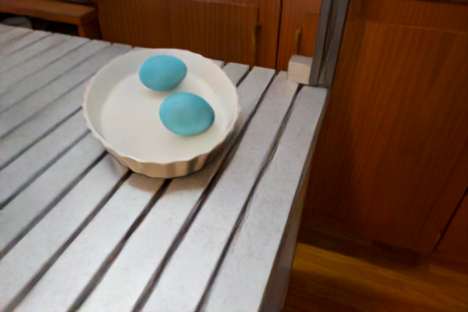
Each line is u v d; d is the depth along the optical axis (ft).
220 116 1.822
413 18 2.384
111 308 1.058
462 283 3.797
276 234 1.275
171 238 1.256
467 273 3.891
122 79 2.094
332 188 3.409
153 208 1.364
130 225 1.302
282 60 2.876
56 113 1.867
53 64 2.312
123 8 3.114
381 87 2.706
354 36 2.570
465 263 3.988
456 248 3.303
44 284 1.115
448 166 2.871
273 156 1.616
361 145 3.042
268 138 1.718
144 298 1.120
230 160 1.588
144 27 3.147
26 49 2.489
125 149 1.606
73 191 1.430
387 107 2.777
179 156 1.572
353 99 2.838
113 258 1.237
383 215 3.375
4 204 1.397
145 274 1.146
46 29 4.712
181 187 1.454
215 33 2.940
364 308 3.573
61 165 1.550
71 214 1.337
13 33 2.714
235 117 1.612
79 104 1.938
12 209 1.353
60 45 2.549
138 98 1.952
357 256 4.046
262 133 1.749
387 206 3.301
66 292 1.096
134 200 1.395
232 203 1.388
